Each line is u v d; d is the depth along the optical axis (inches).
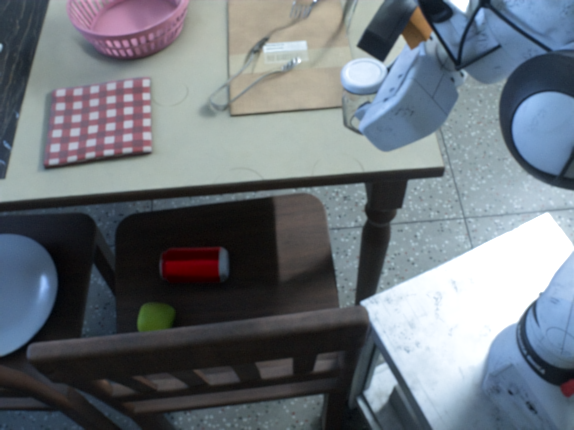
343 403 46.47
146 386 34.13
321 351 27.67
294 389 41.34
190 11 44.60
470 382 35.79
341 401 45.88
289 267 46.47
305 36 42.37
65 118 38.81
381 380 52.85
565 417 31.51
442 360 36.64
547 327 23.84
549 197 69.47
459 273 39.80
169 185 36.02
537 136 16.42
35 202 35.97
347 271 65.32
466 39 20.43
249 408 57.68
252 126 38.25
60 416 57.55
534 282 39.19
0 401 41.22
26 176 36.81
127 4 45.20
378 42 21.26
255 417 57.18
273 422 56.87
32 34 44.08
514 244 40.80
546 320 23.82
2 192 36.21
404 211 69.15
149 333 25.65
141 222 49.10
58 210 70.87
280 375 36.37
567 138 15.88
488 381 35.38
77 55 42.56
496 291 38.97
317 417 56.98
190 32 43.31
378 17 21.53
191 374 31.54
